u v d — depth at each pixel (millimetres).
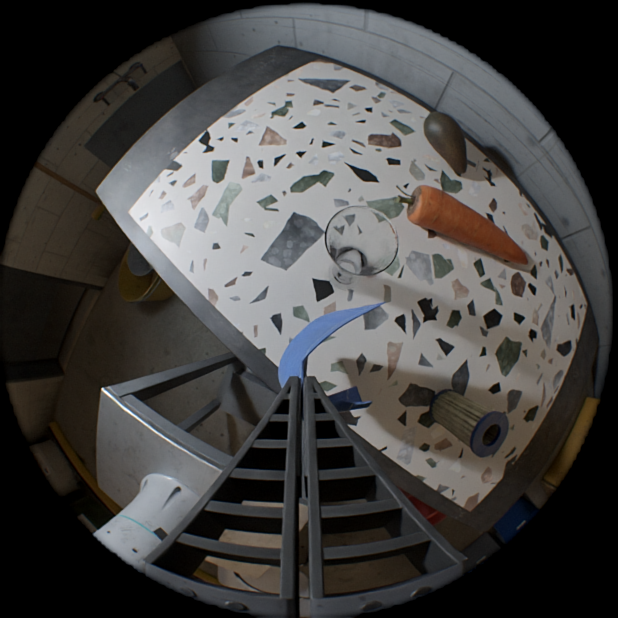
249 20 273
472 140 323
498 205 311
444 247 313
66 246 839
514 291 302
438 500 290
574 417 306
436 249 313
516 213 309
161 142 354
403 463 297
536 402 287
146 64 443
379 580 1059
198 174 339
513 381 294
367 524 51
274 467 73
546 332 294
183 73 662
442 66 224
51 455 938
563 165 174
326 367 312
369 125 331
